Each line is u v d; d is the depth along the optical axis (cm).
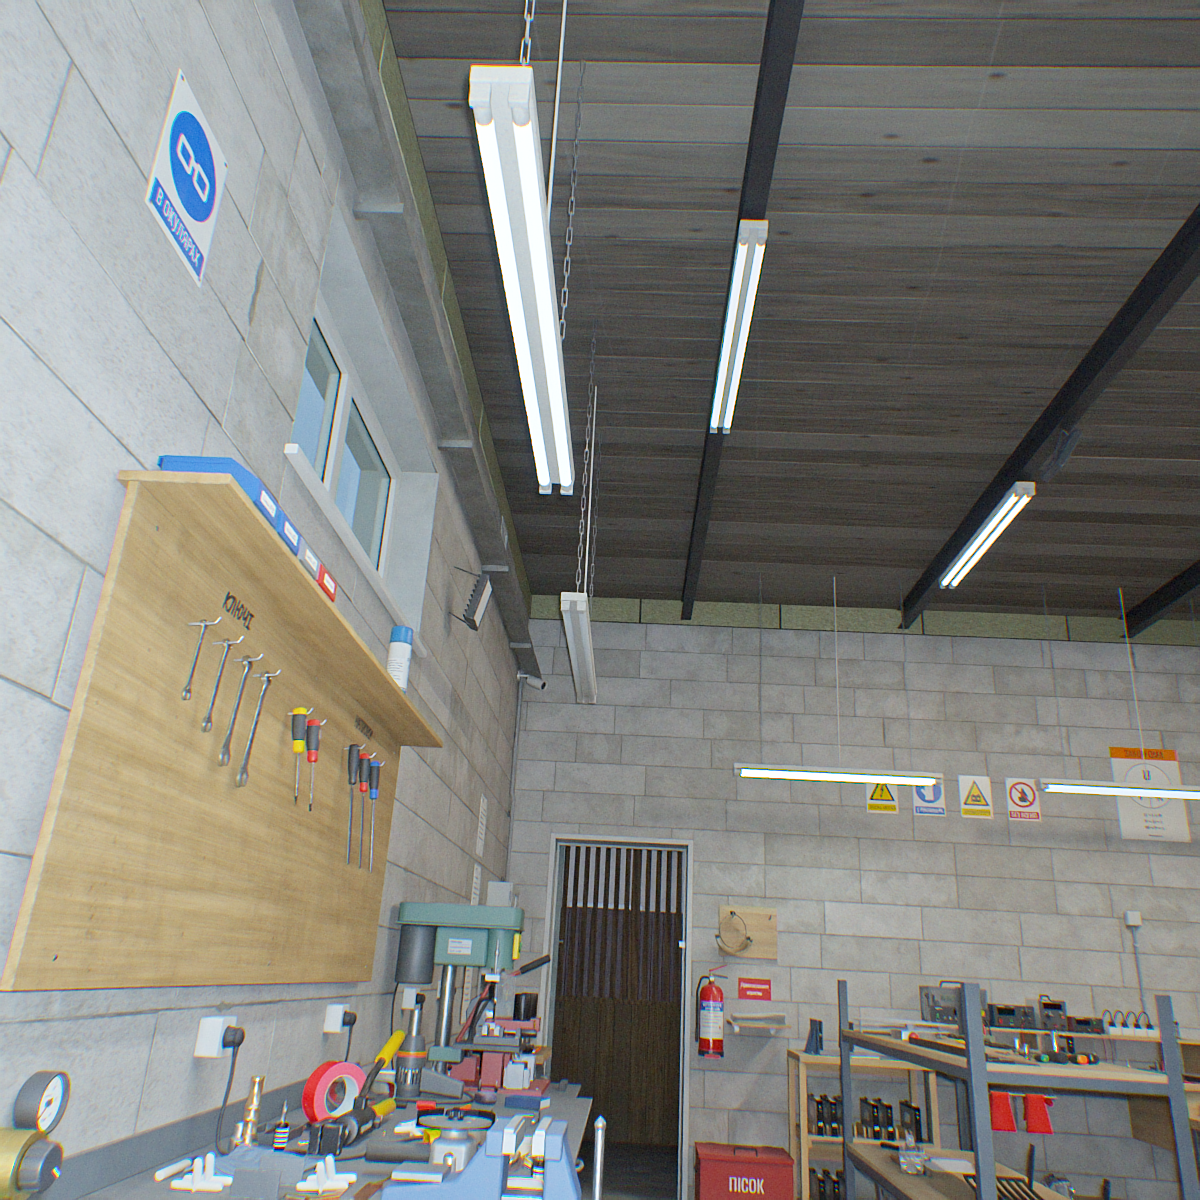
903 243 350.3
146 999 162.2
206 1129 185.1
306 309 223.1
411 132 311.2
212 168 173.1
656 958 834.2
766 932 611.0
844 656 674.9
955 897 617.4
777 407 453.5
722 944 609.1
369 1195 151.2
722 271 368.7
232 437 186.0
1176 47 275.1
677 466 510.5
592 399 455.4
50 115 128.1
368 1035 303.6
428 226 339.1
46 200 127.4
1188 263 333.2
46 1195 134.8
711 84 292.7
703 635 682.8
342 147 244.4
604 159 321.4
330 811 243.4
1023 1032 564.0
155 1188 150.6
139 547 146.4
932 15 269.1
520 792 647.2
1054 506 530.8
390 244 269.2
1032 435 463.3
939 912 614.4
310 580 182.1
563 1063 798.5
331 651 221.1
